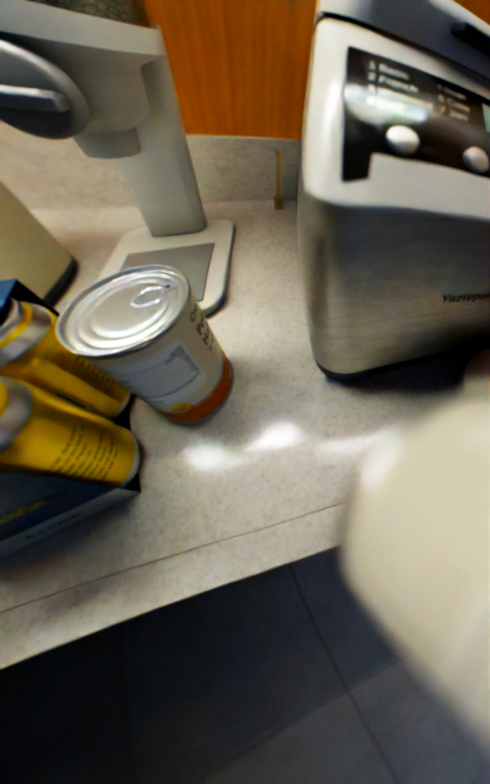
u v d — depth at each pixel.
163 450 0.119
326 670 0.430
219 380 0.157
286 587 0.542
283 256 0.295
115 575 0.062
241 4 0.115
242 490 0.143
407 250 0.147
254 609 0.447
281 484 0.164
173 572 0.083
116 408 0.099
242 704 0.273
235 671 0.315
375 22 0.083
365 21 0.080
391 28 0.089
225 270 0.220
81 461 0.059
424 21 0.093
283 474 0.170
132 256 0.153
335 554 0.697
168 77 0.095
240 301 0.229
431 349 0.270
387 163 0.110
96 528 0.067
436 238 0.151
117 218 0.169
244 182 0.289
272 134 0.264
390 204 0.115
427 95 0.118
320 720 0.328
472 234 0.163
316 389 0.228
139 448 0.107
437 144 0.128
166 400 0.110
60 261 0.098
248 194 0.309
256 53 0.163
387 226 0.125
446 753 0.368
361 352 0.207
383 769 0.292
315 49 0.082
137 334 0.080
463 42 0.114
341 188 0.100
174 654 0.263
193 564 0.093
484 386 0.290
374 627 0.588
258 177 0.299
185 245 0.201
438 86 0.121
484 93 0.148
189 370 0.119
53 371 0.056
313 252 0.124
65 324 0.056
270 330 0.233
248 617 0.424
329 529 0.164
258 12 0.130
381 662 0.515
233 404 0.175
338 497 0.183
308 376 0.231
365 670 0.477
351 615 0.584
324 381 0.237
